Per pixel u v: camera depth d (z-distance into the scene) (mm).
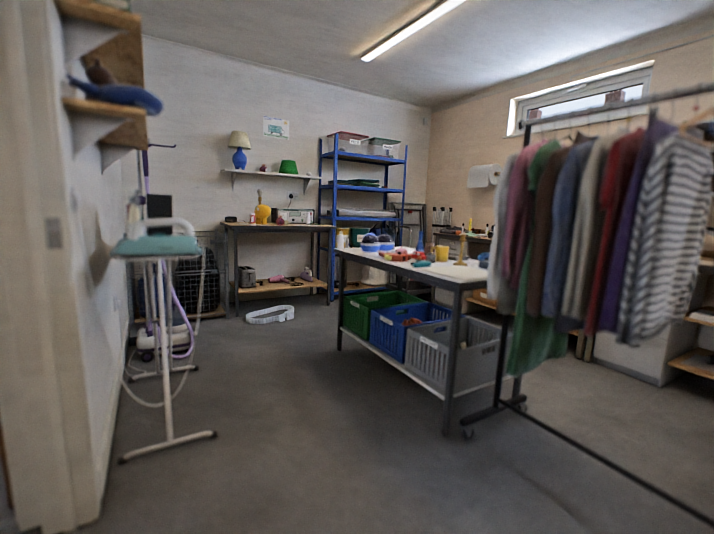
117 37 1269
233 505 1265
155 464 1444
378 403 1971
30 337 1008
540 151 1292
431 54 3177
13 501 1135
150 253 1285
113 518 1190
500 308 1513
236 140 3413
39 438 1059
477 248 3701
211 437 1611
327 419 1803
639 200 1088
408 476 1439
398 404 1970
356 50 3161
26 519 1127
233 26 2817
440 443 1653
